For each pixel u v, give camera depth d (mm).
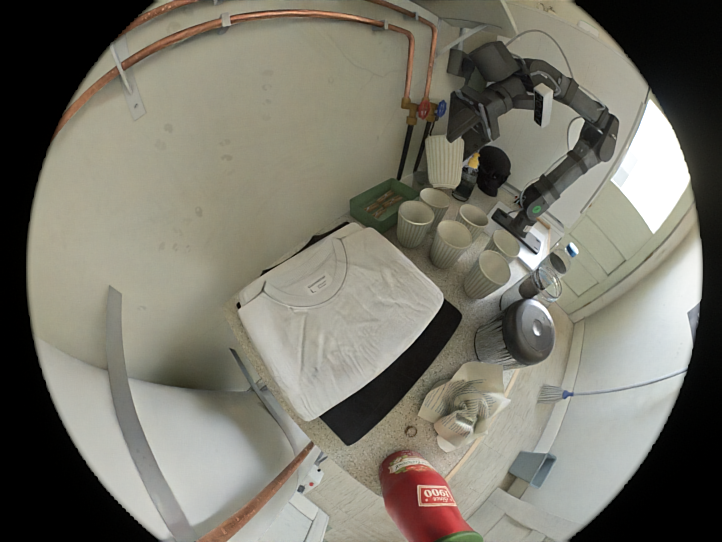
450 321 310
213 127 191
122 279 166
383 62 297
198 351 422
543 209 347
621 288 590
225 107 182
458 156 265
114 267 145
